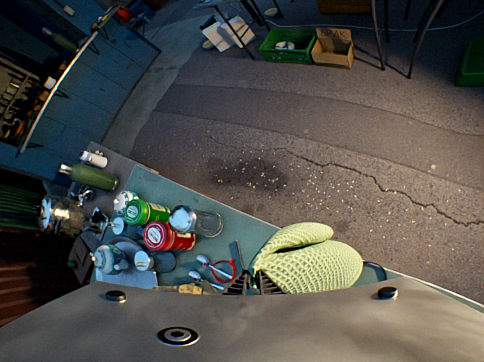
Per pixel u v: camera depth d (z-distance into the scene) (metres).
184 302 0.058
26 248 1.456
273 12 1.873
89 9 1.741
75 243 1.501
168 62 2.475
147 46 2.483
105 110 2.445
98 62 2.102
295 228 0.276
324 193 1.265
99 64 2.124
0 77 2.389
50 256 1.592
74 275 1.530
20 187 2.566
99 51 2.042
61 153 2.177
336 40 1.363
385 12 1.086
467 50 0.944
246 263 0.579
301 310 0.051
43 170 2.043
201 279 0.606
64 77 1.870
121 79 2.436
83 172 0.994
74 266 1.387
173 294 0.064
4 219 1.663
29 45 2.402
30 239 1.625
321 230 0.344
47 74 2.698
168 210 0.733
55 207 0.851
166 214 0.713
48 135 1.976
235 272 0.584
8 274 1.123
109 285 0.065
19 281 1.129
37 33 2.427
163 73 2.427
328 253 0.254
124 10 2.103
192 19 2.710
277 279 0.196
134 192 0.858
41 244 1.652
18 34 2.300
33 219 2.001
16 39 2.298
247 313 0.052
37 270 1.312
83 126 2.295
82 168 0.993
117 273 0.711
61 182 2.275
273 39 1.704
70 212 0.910
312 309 0.051
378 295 0.051
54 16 2.784
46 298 1.108
